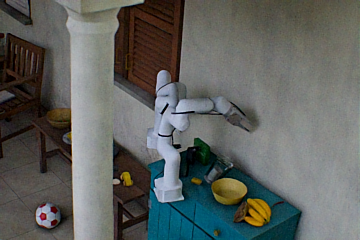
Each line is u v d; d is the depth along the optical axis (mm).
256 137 3390
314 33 2863
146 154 4357
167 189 3195
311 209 3188
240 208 3082
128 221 4147
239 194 3304
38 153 5143
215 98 3155
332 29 2770
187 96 3795
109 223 2109
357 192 2903
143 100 4065
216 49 3461
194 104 3044
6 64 5324
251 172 3501
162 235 3648
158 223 3649
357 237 2972
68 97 5110
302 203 3232
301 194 3221
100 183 1994
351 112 2810
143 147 4365
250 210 3087
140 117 4291
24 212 4413
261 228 3069
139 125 4329
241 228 3061
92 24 1716
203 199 3264
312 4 2824
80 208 2045
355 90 2758
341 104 2847
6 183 4718
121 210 4026
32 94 5709
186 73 3741
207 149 3508
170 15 3723
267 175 3399
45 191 4667
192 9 3534
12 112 4966
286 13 2970
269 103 3237
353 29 2673
